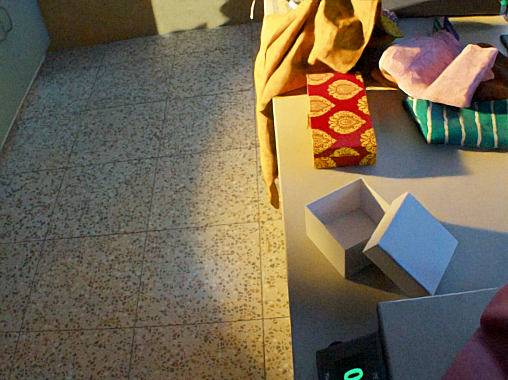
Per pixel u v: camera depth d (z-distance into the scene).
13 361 1.677
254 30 2.968
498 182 0.756
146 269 1.894
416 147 0.826
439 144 0.825
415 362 0.523
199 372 1.597
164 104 2.569
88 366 1.644
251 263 1.863
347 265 0.659
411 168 0.796
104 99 2.666
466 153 0.805
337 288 0.667
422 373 0.513
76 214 2.123
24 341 1.729
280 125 0.898
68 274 1.914
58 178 2.289
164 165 2.264
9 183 2.308
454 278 0.654
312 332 0.628
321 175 0.807
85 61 2.964
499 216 0.712
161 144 2.362
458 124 0.807
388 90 0.934
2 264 1.980
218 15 2.995
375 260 0.628
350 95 0.874
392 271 0.623
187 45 2.936
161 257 1.925
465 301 0.563
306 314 0.646
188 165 2.247
